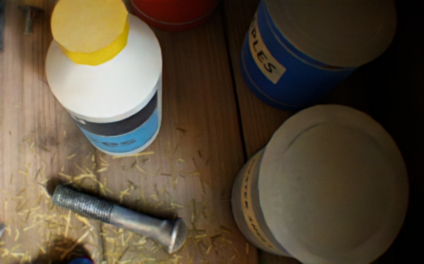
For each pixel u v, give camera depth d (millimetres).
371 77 384
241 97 395
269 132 387
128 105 252
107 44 203
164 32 414
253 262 360
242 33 411
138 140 340
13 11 428
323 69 283
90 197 363
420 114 305
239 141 385
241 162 381
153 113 305
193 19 393
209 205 373
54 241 371
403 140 337
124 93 246
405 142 334
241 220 340
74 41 204
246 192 304
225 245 364
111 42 203
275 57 311
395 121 348
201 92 398
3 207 381
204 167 381
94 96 244
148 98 262
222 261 361
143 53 248
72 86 245
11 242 373
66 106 255
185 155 384
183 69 404
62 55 244
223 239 365
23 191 382
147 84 252
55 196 362
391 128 356
